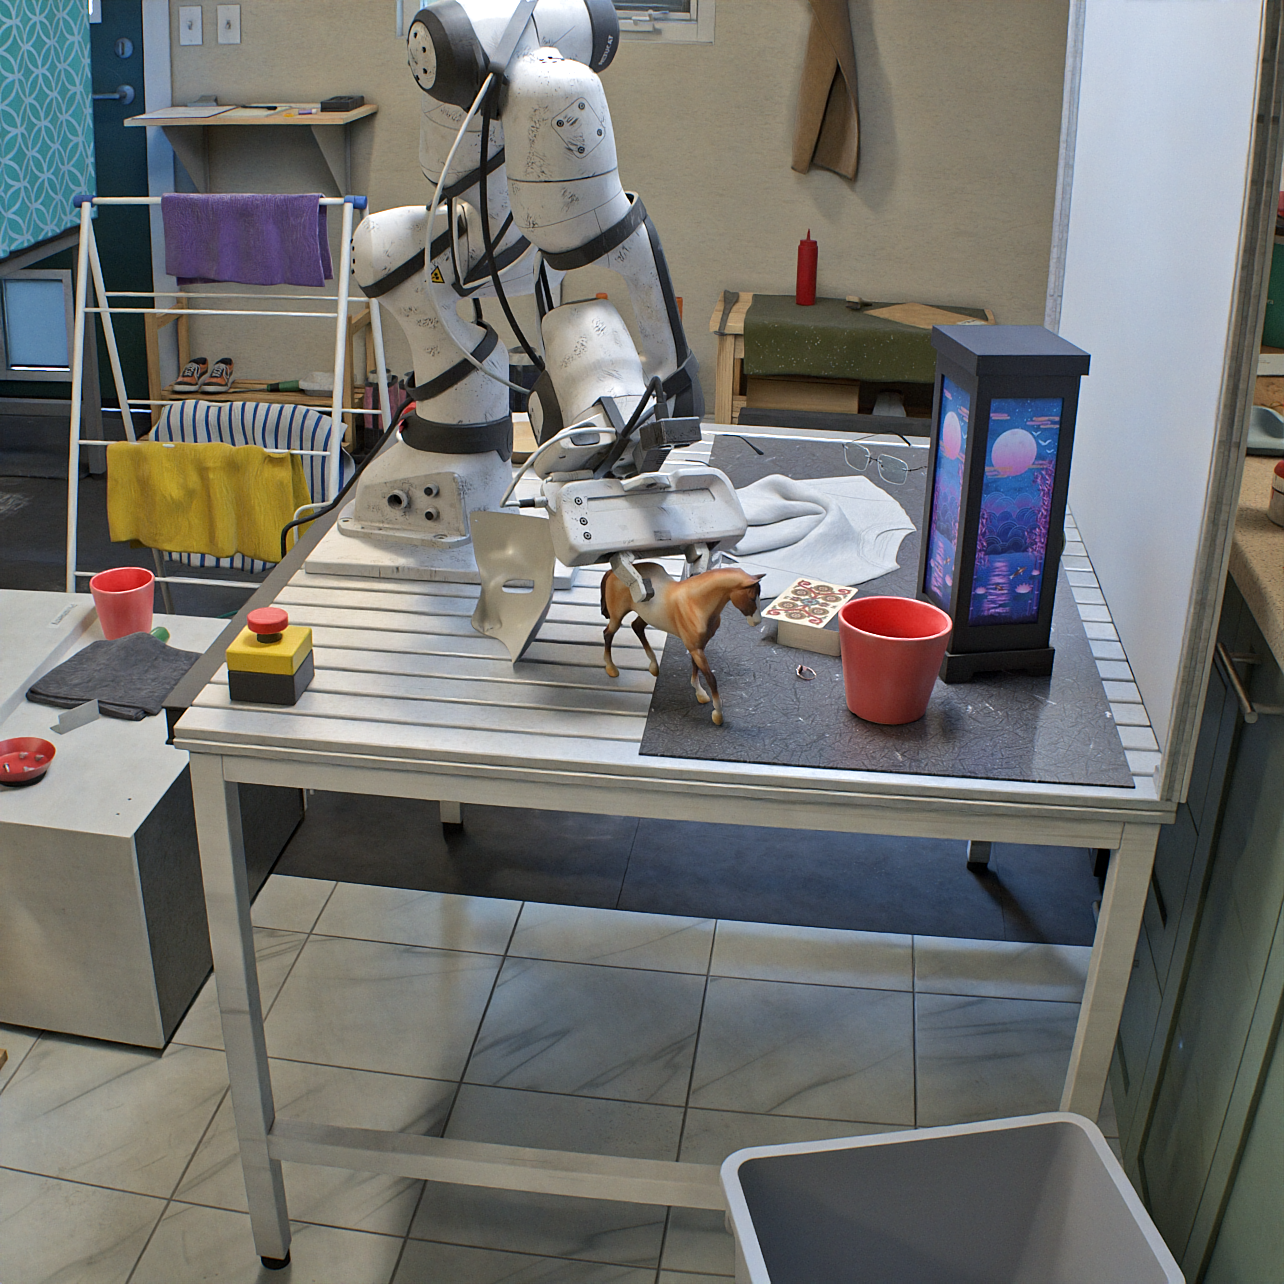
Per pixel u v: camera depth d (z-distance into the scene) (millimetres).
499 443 1932
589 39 1588
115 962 2119
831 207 4483
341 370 2807
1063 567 1958
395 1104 2118
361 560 1886
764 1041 2265
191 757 1550
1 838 2064
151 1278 1795
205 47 4516
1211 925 1625
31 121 3734
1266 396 2041
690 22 4460
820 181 4458
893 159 4406
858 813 1490
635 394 1587
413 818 2807
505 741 1524
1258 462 1772
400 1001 2329
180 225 2820
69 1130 2026
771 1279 1497
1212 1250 1450
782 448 2359
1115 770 1487
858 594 1789
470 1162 1714
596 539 1529
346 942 2460
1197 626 1374
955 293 4531
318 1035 2247
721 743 1524
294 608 1796
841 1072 2203
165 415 3110
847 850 2744
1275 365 2182
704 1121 2105
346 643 1715
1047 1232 1521
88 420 4343
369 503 1959
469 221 1828
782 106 4389
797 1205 1466
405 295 1835
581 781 1498
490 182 1755
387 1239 1884
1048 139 4323
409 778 1530
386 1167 1732
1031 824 1474
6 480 4407
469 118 1525
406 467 1933
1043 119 4303
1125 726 1577
